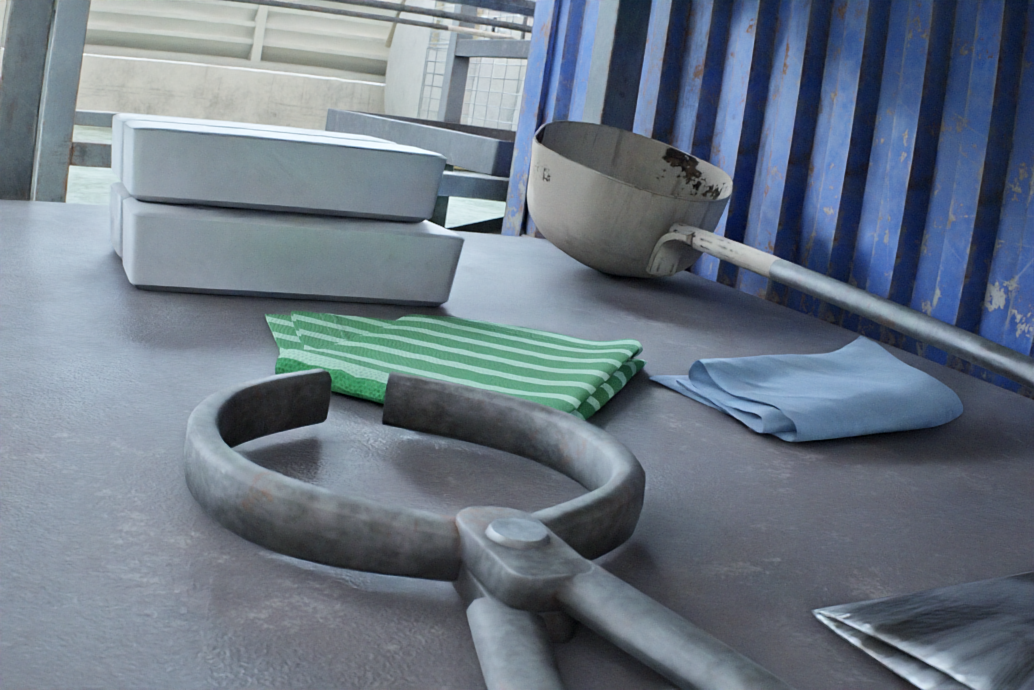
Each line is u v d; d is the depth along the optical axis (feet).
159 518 0.943
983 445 1.658
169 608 0.782
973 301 2.447
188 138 1.974
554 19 4.470
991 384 2.212
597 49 3.581
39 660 0.665
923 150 2.595
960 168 2.454
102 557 0.842
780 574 1.031
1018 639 0.830
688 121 3.497
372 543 0.874
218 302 1.884
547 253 3.207
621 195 2.697
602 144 3.167
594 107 3.587
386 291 2.072
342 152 2.107
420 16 15.613
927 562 1.104
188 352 1.523
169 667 0.698
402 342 1.659
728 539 1.110
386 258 2.050
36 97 2.773
